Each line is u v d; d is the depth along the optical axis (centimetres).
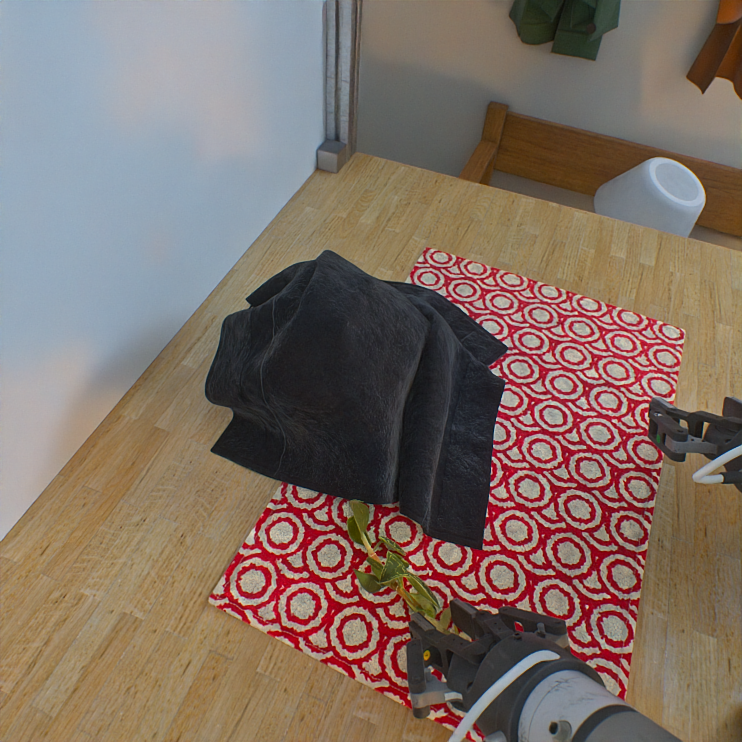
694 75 120.9
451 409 68.0
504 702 36.4
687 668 52.8
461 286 83.3
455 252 88.7
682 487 64.9
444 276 84.4
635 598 56.2
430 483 58.9
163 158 61.6
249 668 50.7
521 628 53.8
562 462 65.5
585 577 57.2
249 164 79.0
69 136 49.1
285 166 89.5
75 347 57.8
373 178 100.2
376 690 50.0
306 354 57.3
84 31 47.3
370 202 95.7
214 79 65.7
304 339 57.1
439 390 62.5
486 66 140.3
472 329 77.3
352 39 88.2
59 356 56.1
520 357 75.3
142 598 53.9
